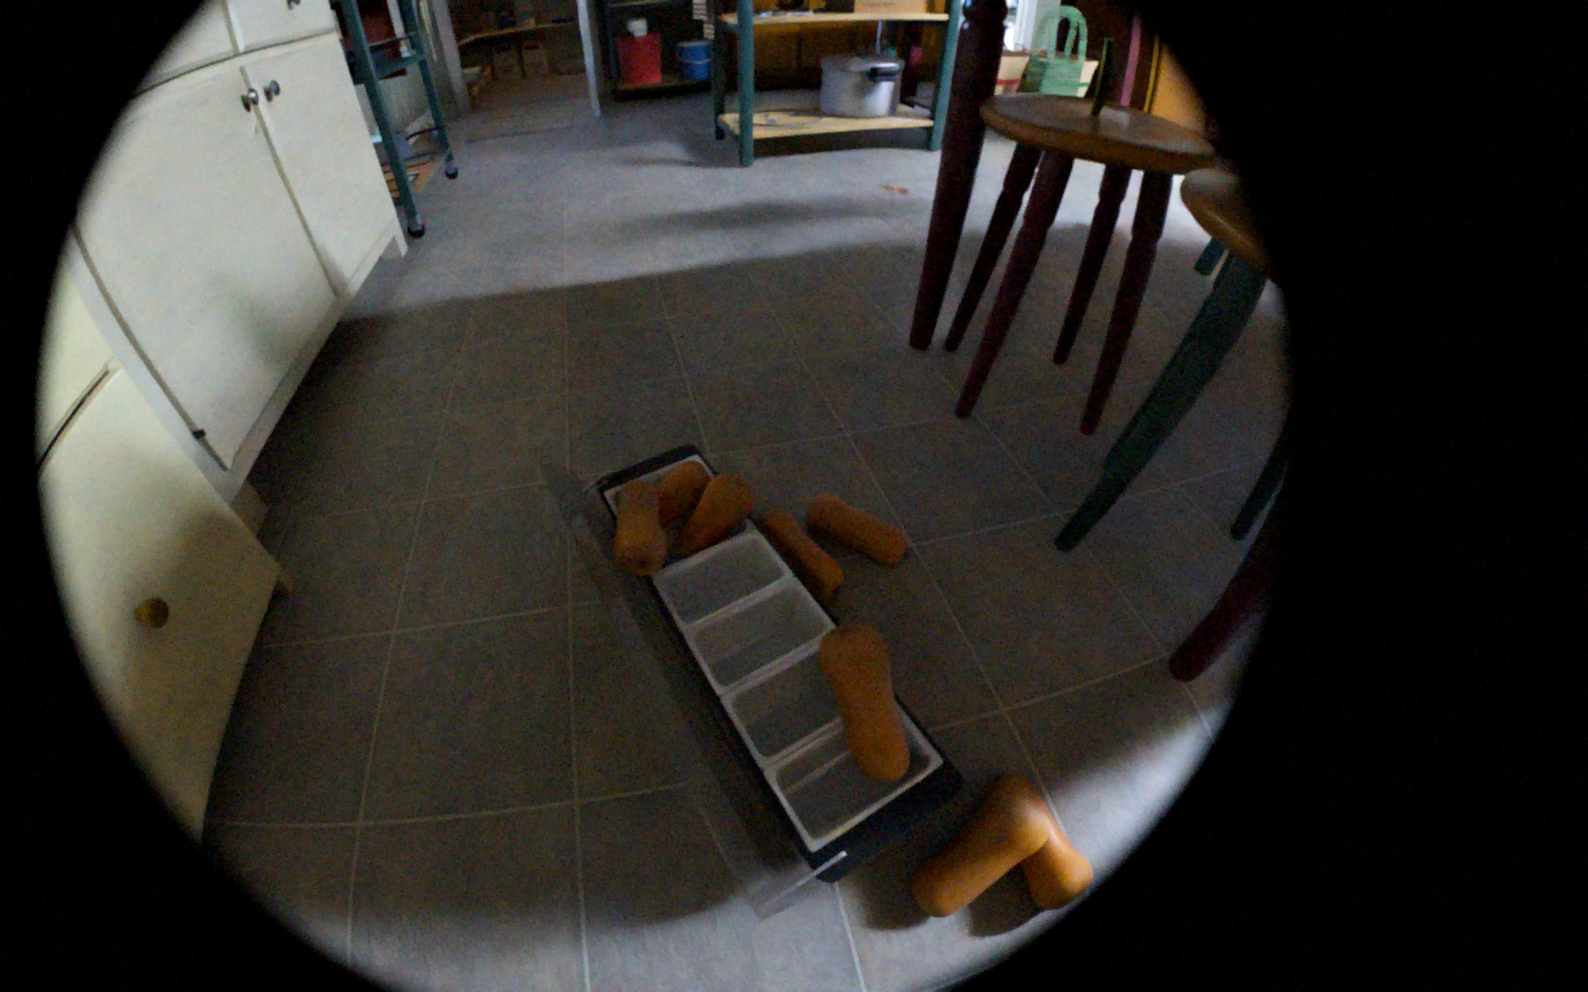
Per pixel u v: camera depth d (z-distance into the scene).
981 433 0.858
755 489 0.808
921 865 0.443
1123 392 0.904
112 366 0.473
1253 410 0.836
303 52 1.063
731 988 0.386
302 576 0.745
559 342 1.168
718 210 1.693
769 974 0.392
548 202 1.890
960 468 0.805
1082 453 0.804
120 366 0.484
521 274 1.448
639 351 1.117
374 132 2.504
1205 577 0.617
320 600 0.713
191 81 0.717
